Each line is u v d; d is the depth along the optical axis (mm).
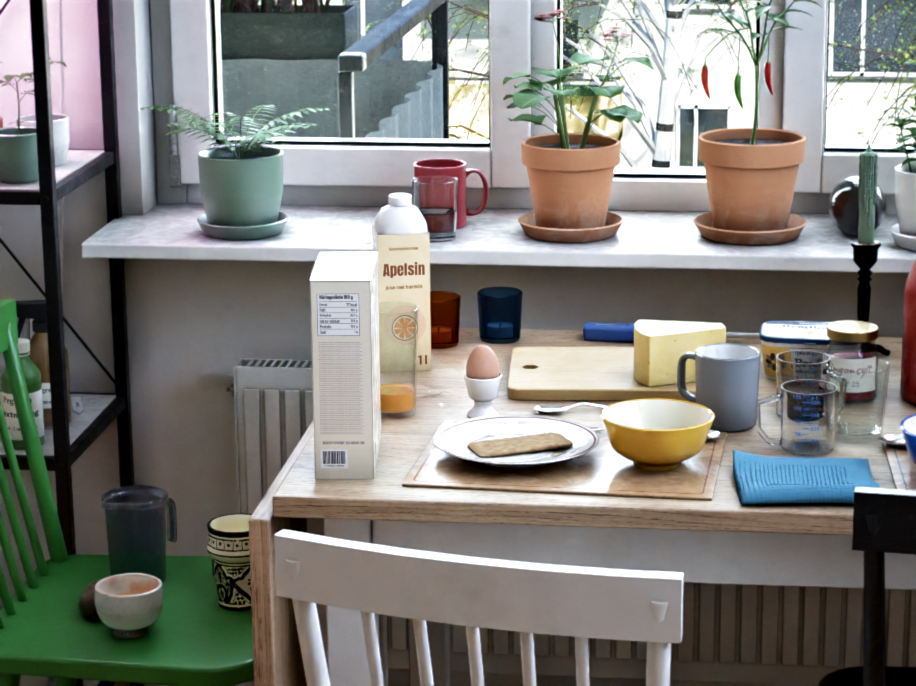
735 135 3522
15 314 3261
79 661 2945
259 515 2684
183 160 3727
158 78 3720
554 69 3572
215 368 3737
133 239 3503
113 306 3695
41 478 3278
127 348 3726
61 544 3297
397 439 2872
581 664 2210
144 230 3567
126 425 3744
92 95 3648
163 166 3756
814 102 3578
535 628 2197
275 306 3698
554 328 3650
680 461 2713
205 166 3476
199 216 3667
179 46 3680
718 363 2860
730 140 3503
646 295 3619
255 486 3673
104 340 3749
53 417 3390
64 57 3638
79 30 3624
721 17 3407
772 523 2595
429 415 2972
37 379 3439
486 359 2931
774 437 2865
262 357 3723
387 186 3697
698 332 3039
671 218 3619
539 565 2194
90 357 3759
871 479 2663
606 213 3489
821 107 3579
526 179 3665
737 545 2669
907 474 2704
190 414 3762
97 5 3575
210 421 3761
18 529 3177
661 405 2801
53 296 3343
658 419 2800
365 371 2686
